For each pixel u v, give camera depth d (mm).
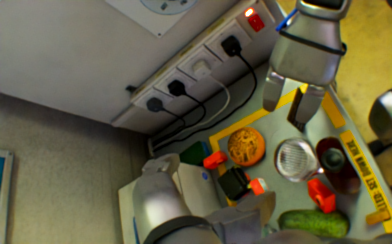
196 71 523
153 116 768
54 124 643
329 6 236
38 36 415
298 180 436
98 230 592
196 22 480
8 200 449
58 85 543
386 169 980
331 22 230
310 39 247
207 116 707
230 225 162
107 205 651
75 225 551
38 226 482
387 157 989
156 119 789
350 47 1230
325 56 248
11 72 469
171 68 544
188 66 536
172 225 134
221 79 674
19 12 363
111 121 736
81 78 543
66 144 643
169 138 796
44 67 484
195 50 508
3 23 369
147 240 133
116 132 818
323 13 220
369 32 1172
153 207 154
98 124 772
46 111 641
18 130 550
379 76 1095
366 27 1188
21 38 408
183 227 132
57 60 478
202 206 530
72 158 637
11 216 447
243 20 464
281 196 503
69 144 651
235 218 165
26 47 428
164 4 418
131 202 566
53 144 612
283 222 439
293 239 108
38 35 414
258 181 506
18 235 440
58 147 619
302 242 105
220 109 681
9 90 512
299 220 422
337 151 276
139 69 563
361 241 106
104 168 706
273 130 557
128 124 776
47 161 575
